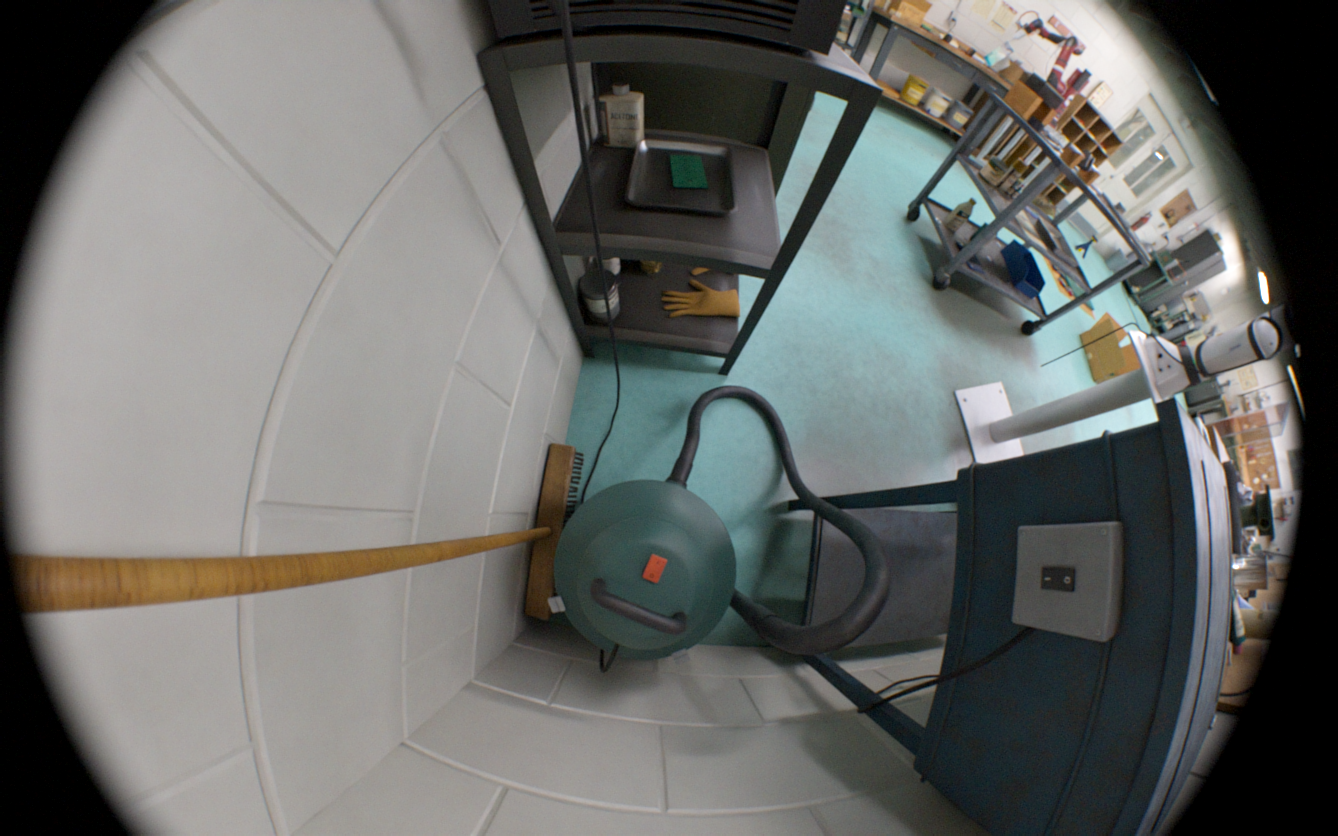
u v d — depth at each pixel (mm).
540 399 704
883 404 1010
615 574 406
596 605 398
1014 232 695
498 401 515
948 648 261
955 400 1024
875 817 182
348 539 216
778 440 946
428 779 203
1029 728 114
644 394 1003
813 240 1196
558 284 669
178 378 67
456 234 307
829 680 500
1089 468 138
